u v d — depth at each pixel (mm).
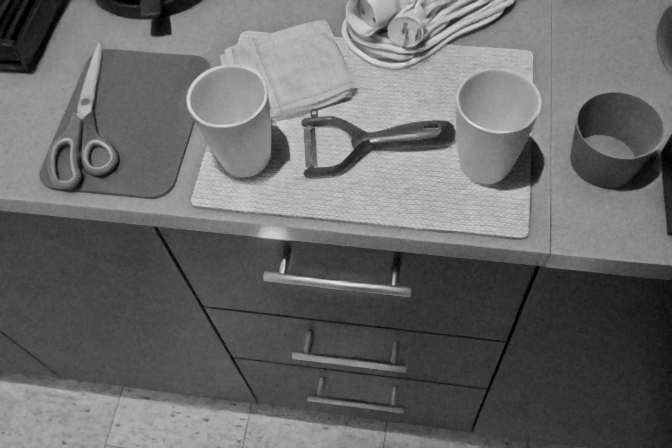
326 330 1036
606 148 760
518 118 712
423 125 755
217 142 693
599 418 1214
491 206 727
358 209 734
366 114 795
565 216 721
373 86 815
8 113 831
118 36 885
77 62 866
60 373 1487
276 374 1266
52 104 835
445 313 918
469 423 1362
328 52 833
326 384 1274
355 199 740
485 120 738
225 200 748
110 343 1248
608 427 1252
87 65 857
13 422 1588
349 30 830
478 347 1006
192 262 894
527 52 828
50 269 985
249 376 1301
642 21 849
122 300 1051
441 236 718
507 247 707
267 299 965
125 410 1588
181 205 754
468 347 1012
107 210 760
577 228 714
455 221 720
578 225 715
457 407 1280
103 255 916
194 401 1589
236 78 716
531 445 1501
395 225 722
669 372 983
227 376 1323
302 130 789
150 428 1564
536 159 758
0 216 859
